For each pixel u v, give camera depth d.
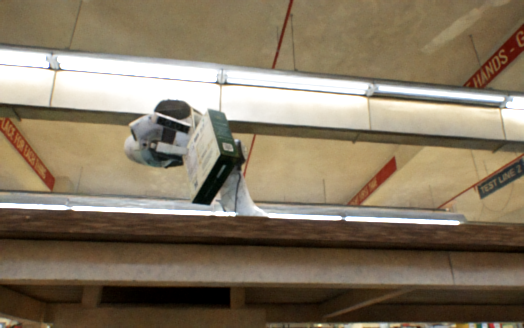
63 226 0.531
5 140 4.865
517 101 3.513
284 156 6.098
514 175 4.489
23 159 5.375
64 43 3.878
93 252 0.561
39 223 0.528
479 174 6.804
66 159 6.084
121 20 3.628
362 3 3.494
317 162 6.300
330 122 3.285
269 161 6.244
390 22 3.696
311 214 3.573
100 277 0.548
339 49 4.009
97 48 3.947
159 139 0.963
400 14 3.612
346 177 6.837
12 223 0.523
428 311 1.295
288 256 0.603
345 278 0.602
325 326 8.696
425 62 4.204
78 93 3.017
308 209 3.618
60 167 6.329
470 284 0.630
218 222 0.567
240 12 3.564
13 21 3.620
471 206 8.244
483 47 4.012
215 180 0.703
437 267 0.633
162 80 3.155
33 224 0.526
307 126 4.491
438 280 0.624
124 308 0.806
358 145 5.818
